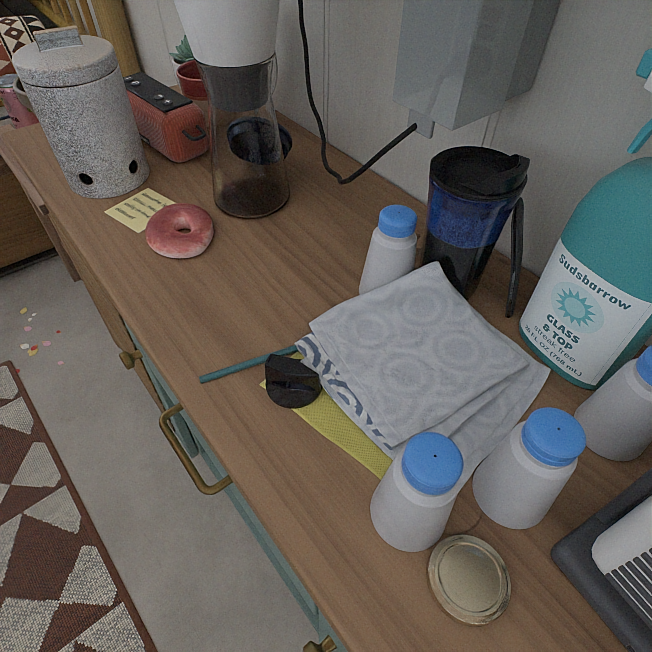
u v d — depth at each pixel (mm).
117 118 622
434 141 615
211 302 545
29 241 1475
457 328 497
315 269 582
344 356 474
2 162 1312
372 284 519
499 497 363
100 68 574
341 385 454
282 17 743
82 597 907
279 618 889
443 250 476
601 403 403
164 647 859
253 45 494
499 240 606
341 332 490
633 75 407
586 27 418
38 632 870
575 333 437
